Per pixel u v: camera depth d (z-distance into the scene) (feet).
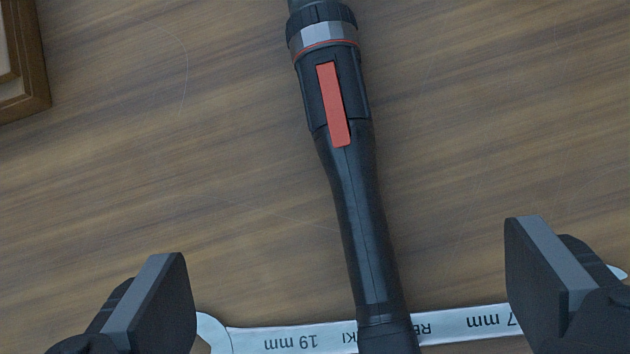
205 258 1.155
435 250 1.060
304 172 1.138
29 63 1.246
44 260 1.235
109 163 1.236
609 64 1.042
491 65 1.089
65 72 1.296
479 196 1.058
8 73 1.177
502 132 1.066
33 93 1.228
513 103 1.070
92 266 1.207
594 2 1.065
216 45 1.223
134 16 1.279
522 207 1.038
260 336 1.086
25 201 1.268
